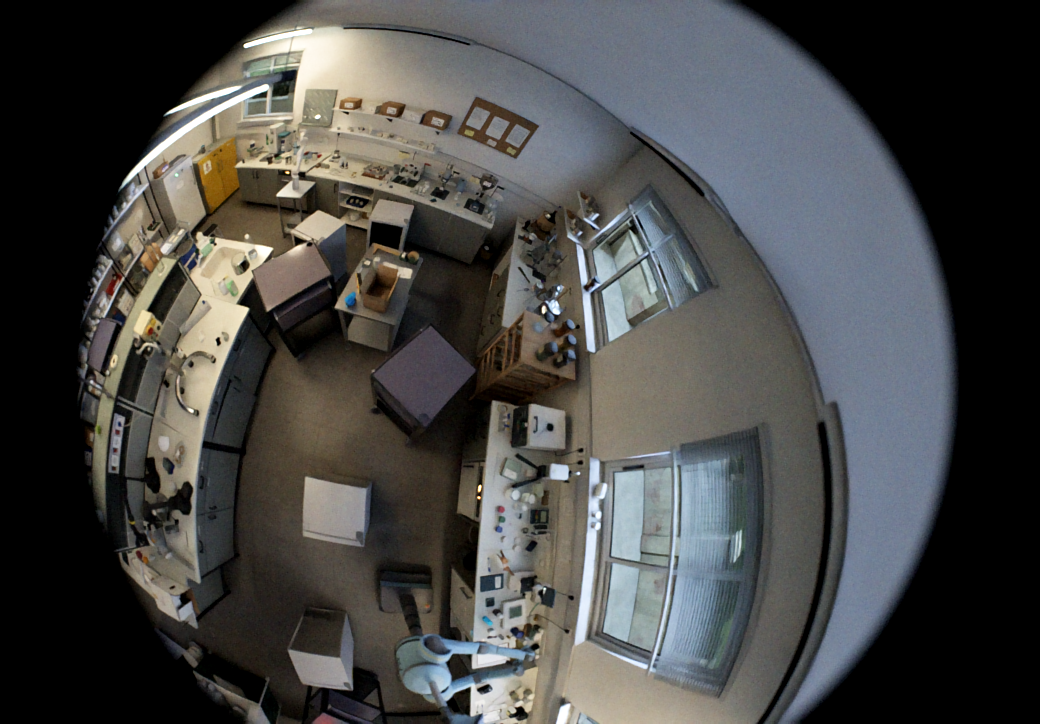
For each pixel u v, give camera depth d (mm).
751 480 830
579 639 1235
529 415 2050
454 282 3469
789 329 782
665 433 1430
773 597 442
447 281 3412
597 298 2506
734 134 162
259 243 1928
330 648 822
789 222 210
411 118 1685
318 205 2242
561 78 1150
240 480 1346
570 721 772
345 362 2382
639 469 1577
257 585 997
